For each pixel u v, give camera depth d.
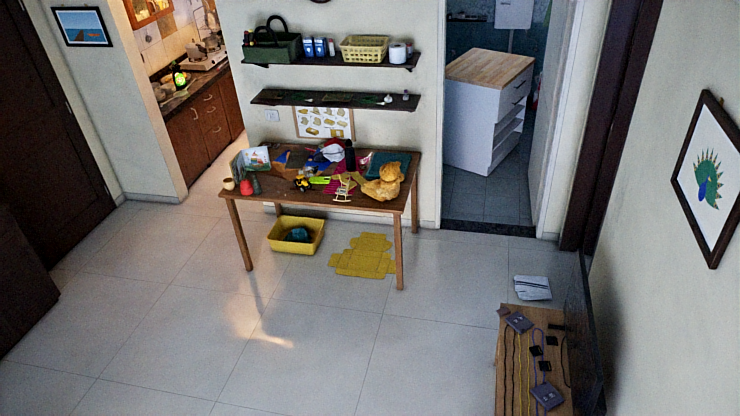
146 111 4.072
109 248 4.157
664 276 1.620
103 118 4.223
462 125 4.568
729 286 1.195
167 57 5.174
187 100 4.602
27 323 3.392
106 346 3.311
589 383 1.870
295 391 2.953
